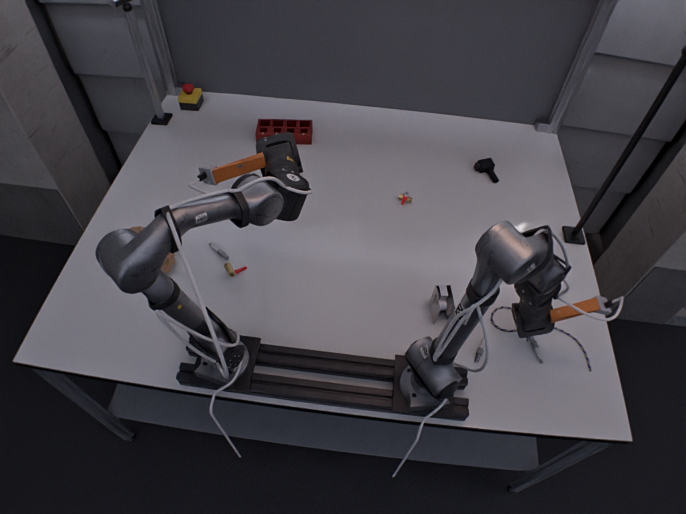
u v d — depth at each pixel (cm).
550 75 148.6
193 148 150.6
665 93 92.1
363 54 151.5
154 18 144.5
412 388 96.2
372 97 164.5
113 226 129.2
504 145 157.1
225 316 113.0
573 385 104.5
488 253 63.8
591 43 134.8
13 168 177.7
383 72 156.0
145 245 59.3
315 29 146.4
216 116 161.4
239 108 164.6
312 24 145.1
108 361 104.4
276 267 122.5
